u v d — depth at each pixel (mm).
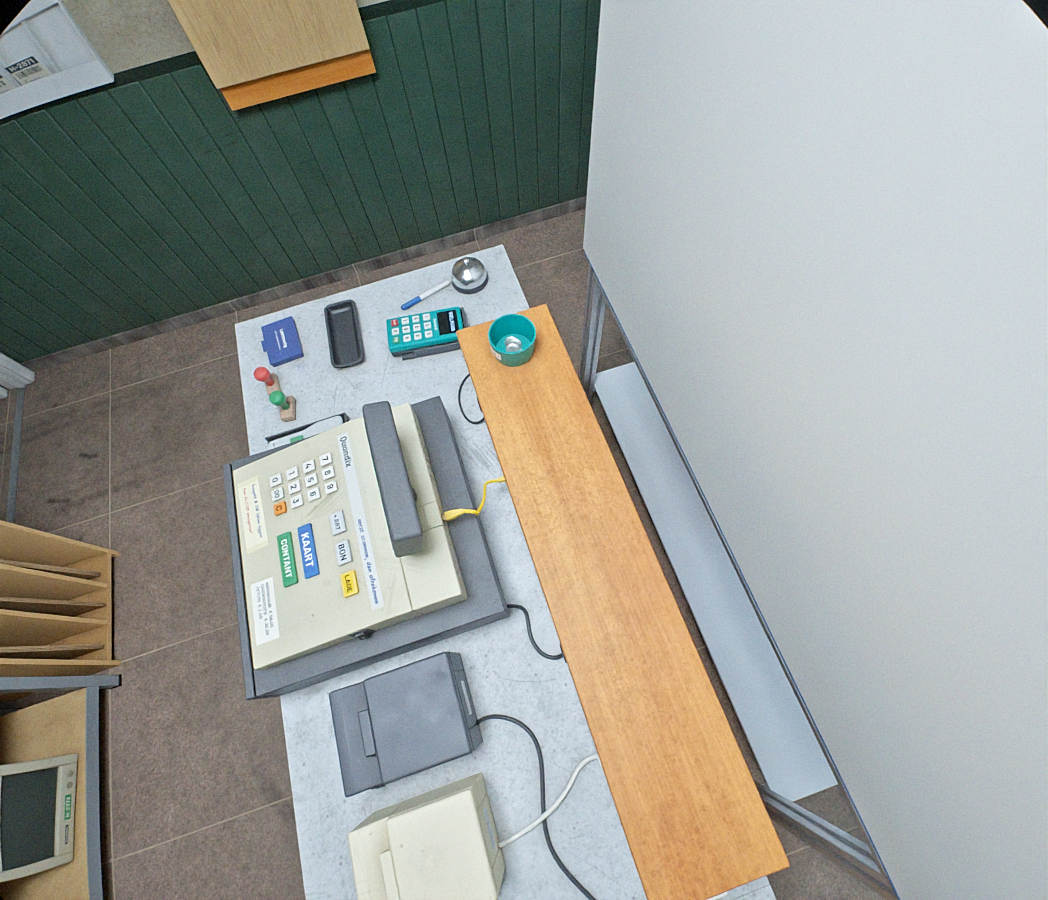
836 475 600
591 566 756
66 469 2085
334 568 768
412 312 1143
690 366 890
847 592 649
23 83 1378
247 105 1590
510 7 1640
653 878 610
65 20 1312
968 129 350
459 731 704
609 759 660
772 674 1439
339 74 1596
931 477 471
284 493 831
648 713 678
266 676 764
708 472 954
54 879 1417
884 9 378
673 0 619
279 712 1687
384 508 657
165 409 2170
